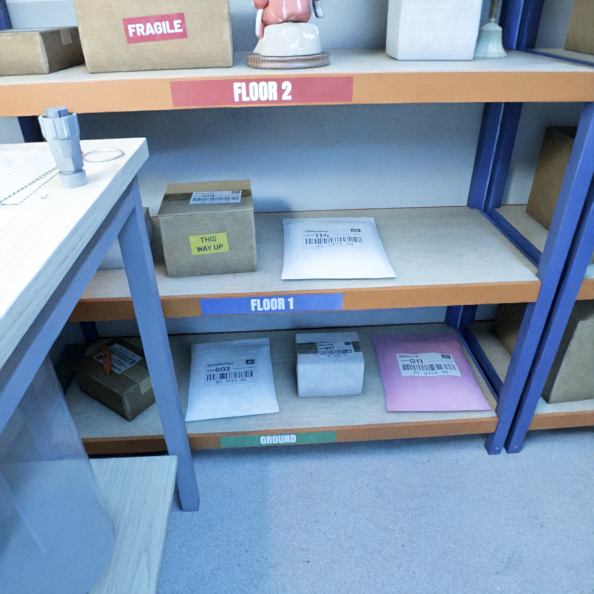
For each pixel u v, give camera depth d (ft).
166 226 3.244
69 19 3.571
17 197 1.722
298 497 3.992
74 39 3.098
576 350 3.870
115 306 3.244
